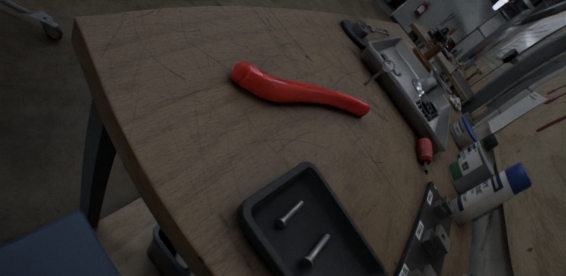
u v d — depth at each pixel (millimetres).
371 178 435
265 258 236
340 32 687
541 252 422
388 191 450
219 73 335
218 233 235
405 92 635
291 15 554
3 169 744
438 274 409
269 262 235
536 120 855
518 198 598
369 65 666
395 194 460
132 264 697
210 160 268
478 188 572
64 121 940
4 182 731
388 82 655
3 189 723
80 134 973
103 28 249
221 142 288
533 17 3098
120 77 241
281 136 351
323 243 288
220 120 301
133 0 1518
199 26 355
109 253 665
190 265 231
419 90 862
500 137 1007
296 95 379
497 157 890
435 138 633
